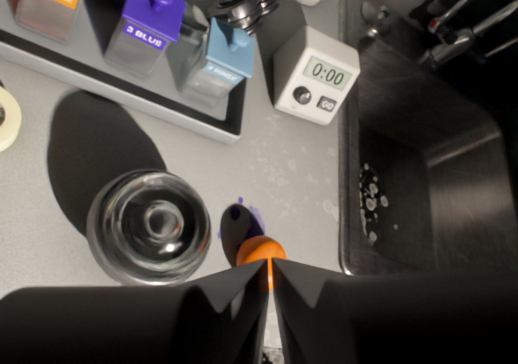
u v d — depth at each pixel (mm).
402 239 854
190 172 428
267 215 466
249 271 92
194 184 426
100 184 373
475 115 874
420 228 899
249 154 479
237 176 460
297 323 71
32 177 343
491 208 835
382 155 904
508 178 827
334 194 536
